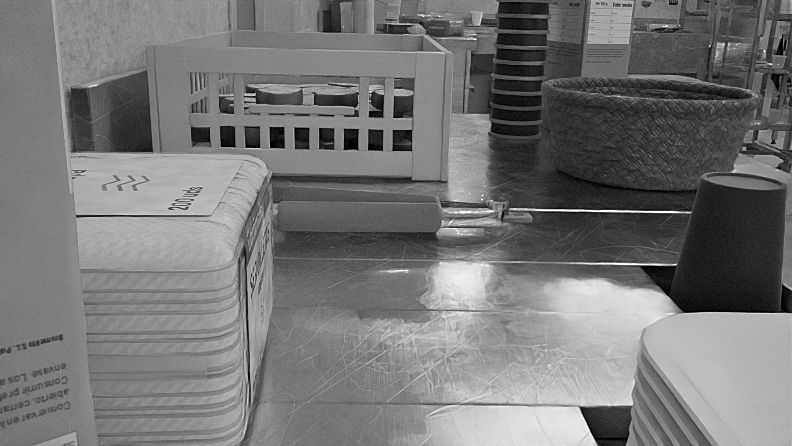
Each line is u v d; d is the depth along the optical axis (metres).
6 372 0.146
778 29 6.484
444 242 0.569
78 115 0.636
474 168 0.828
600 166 0.758
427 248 0.554
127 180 0.333
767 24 6.470
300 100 0.796
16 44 0.133
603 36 0.994
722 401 0.293
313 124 0.744
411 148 0.811
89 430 0.160
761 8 4.105
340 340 0.400
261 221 0.346
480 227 0.586
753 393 0.301
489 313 0.441
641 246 0.573
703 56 5.830
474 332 0.415
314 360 0.377
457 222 0.580
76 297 0.152
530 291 0.476
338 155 0.753
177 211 0.287
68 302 0.150
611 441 0.348
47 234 0.145
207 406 0.271
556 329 0.421
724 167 0.756
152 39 0.871
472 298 0.462
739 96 0.813
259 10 2.215
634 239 0.590
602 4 0.981
